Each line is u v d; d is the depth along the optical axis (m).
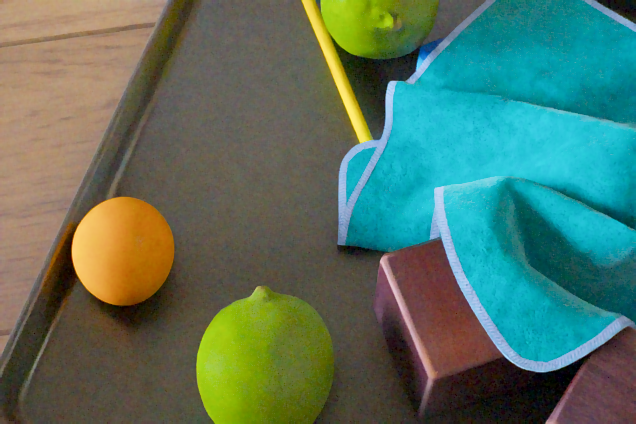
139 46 0.671
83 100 0.654
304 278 0.607
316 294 0.603
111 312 0.596
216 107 0.652
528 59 0.635
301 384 0.525
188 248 0.613
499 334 0.528
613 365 0.520
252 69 0.664
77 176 0.632
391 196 0.615
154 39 0.648
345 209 0.612
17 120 0.647
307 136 0.645
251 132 0.646
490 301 0.534
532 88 0.627
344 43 0.638
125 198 0.579
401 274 0.543
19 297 0.599
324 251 0.614
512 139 0.602
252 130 0.646
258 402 0.521
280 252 0.613
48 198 0.625
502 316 0.530
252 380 0.519
